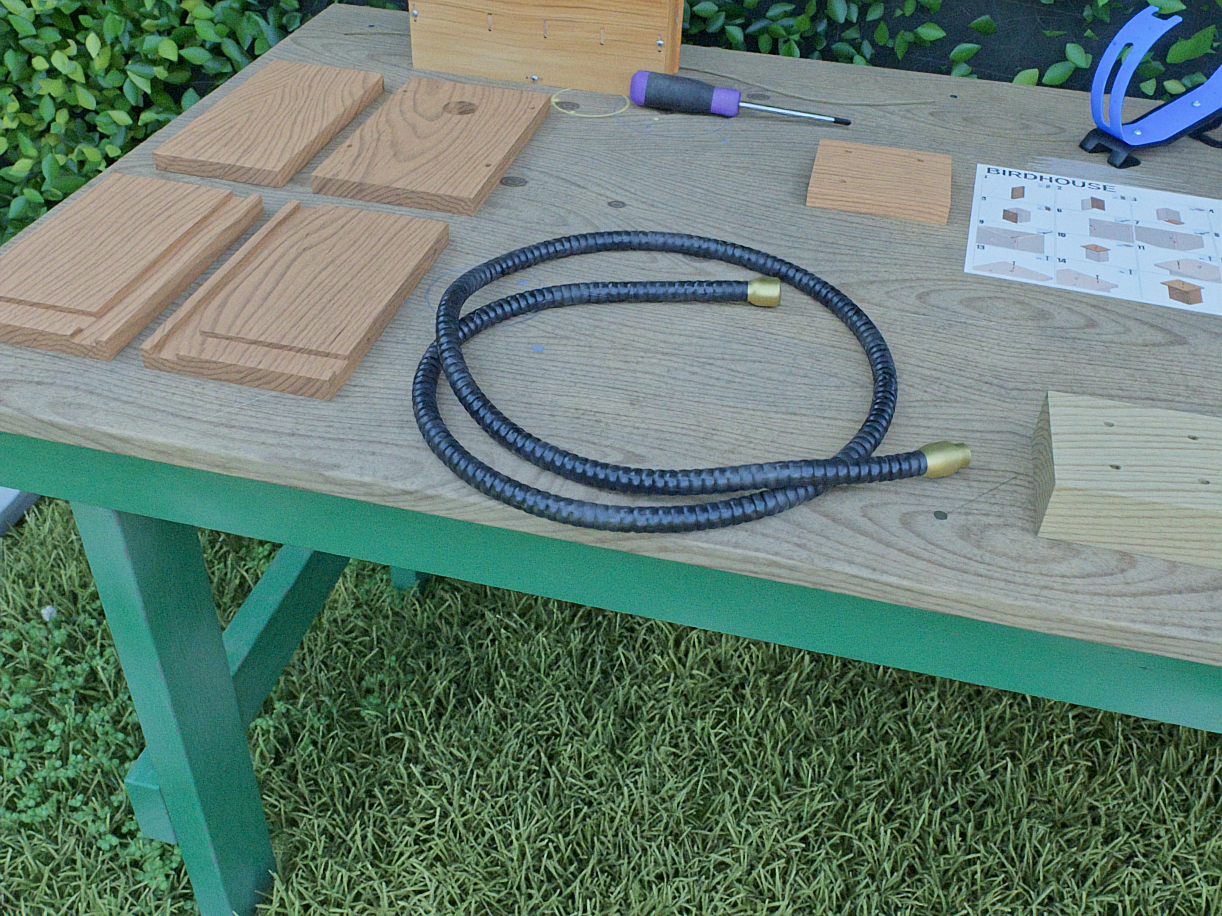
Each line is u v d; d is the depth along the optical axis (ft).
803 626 2.326
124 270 2.651
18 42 4.818
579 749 4.583
